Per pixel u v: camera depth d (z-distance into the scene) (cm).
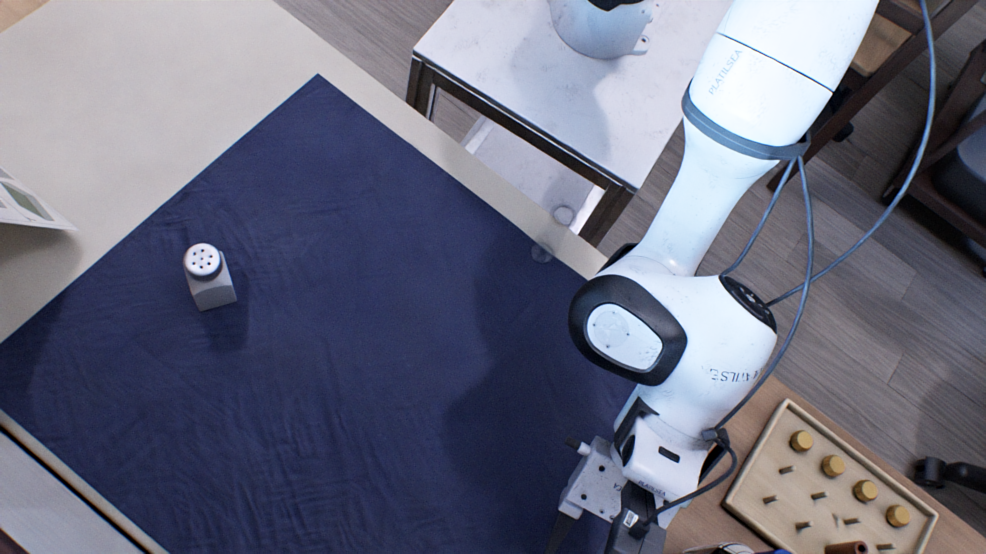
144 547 85.6
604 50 120.6
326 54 113.6
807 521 96.2
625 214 206.0
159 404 91.1
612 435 100.5
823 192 221.6
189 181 102.2
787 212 216.6
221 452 90.5
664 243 80.4
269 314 97.6
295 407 94.0
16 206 88.1
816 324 204.9
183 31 110.3
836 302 208.7
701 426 71.3
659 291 70.8
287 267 100.3
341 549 89.1
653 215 207.6
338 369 96.7
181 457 89.4
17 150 99.2
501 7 121.7
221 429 91.4
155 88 106.2
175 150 103.4
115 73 105.9
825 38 61.0
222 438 91.1
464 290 104.0
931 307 214.2
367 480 92.5
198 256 88.6
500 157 175.3
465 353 100.7
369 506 91.5
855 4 60.6
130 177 100.8
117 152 101.7
